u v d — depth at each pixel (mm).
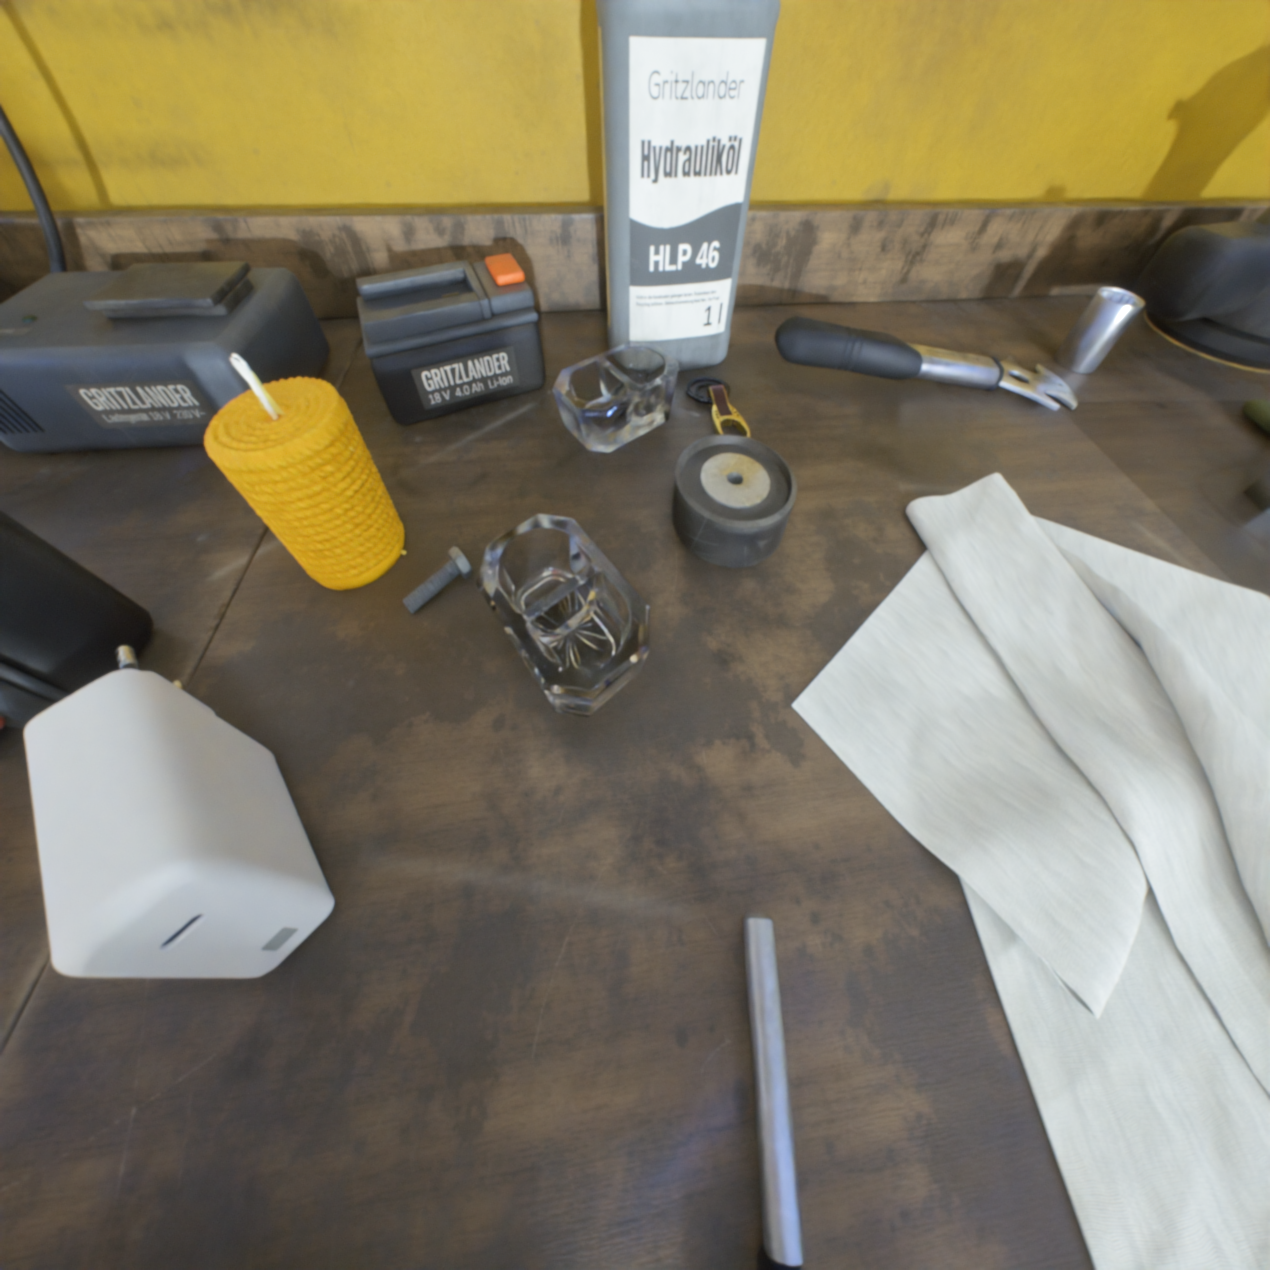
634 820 158
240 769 131
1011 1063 125
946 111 350
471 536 232
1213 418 312
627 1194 110
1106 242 393
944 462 277
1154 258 332
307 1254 104
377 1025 126
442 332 258
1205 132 382
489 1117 117
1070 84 348
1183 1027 129
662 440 282
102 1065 120
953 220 365
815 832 157
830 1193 111
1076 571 206
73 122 298
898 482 265
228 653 190
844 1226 108
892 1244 107
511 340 277
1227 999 131
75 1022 125
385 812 157
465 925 140
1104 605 198
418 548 226
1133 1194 111
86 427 244
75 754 100
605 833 155
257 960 122
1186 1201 111
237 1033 125
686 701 184
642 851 152
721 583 219
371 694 182
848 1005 131
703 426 292
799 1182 112
